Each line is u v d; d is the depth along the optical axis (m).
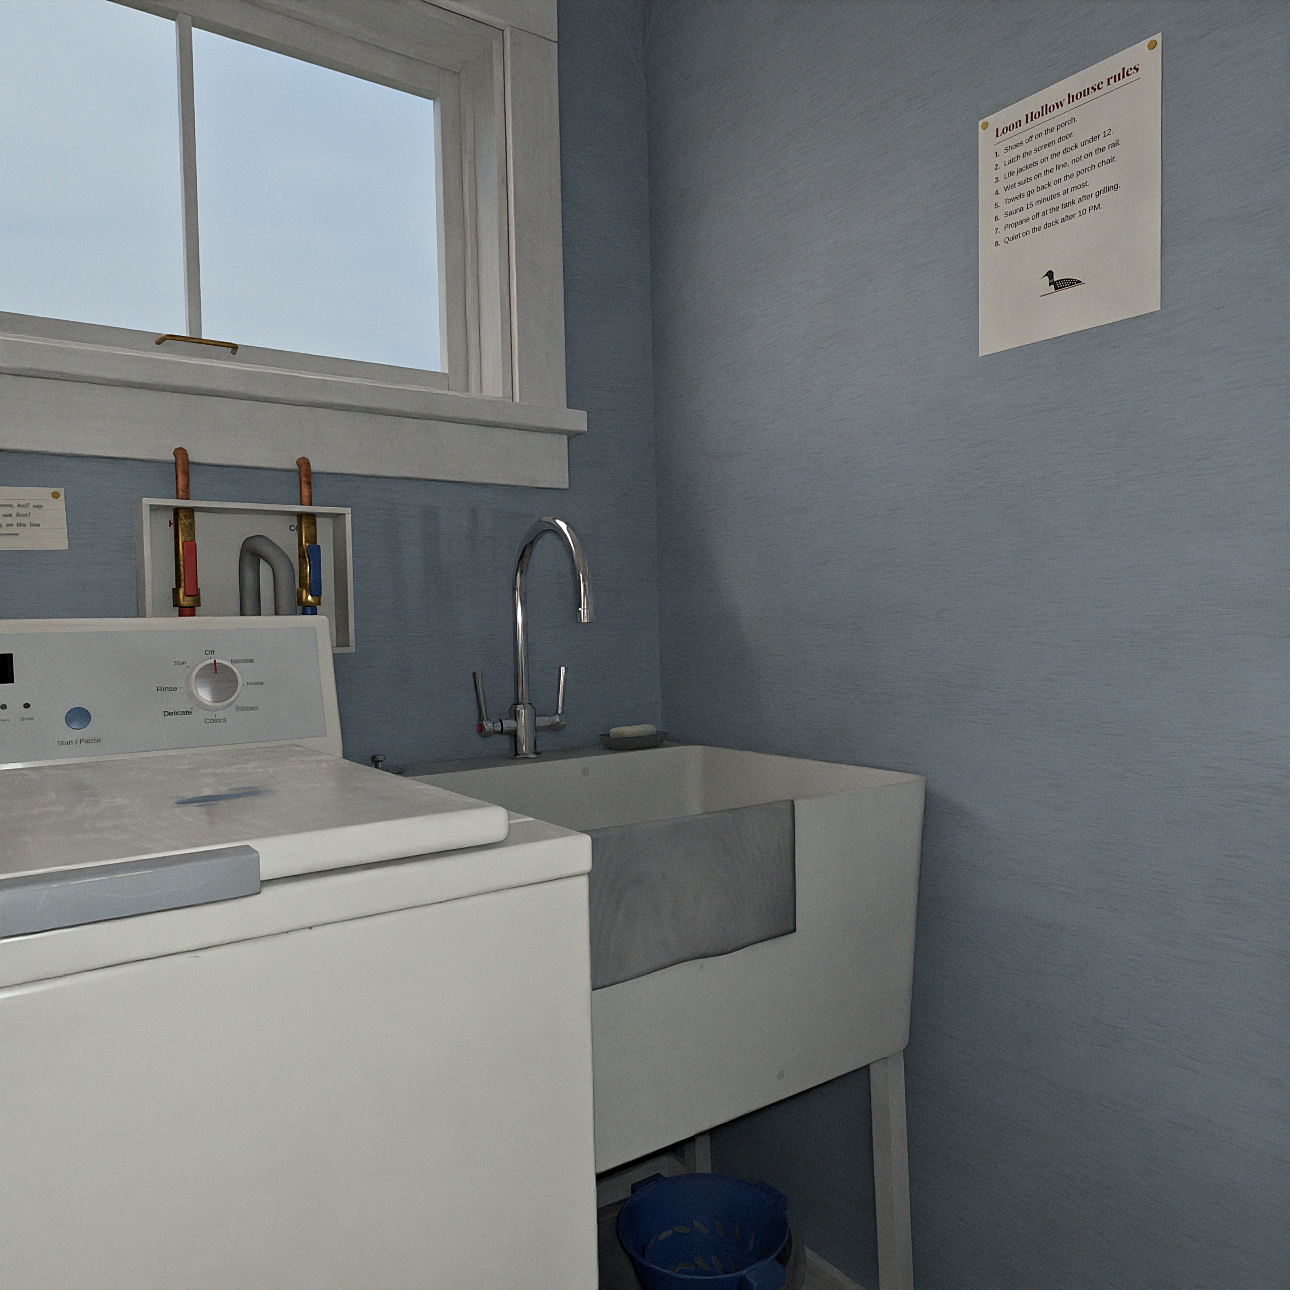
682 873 0.983
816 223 1.388
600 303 1.658
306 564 1.332
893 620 1.297
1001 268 1.147
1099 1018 1.078
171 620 1.105
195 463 1.281
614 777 1.512
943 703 1.235
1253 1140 0.952
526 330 1.554
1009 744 1.160
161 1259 0.553
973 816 1.204
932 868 1.258
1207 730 0.975
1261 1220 0.948
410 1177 0.639
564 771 1.462
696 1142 1.563
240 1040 0.578
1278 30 0.904
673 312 1.667
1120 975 1.057
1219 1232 0.981
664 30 1.663
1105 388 1.050
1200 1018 0.989
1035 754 1.132
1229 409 0.949
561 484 1.592
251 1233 0.581
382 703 1.441
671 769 1.576
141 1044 0.547
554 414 1.550
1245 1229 0.961
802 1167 1.474
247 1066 0.580
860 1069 1.371
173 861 0.535
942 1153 1.259
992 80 1.150
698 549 1.632
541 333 1.570
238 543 1.318
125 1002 0.543
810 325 1.404
